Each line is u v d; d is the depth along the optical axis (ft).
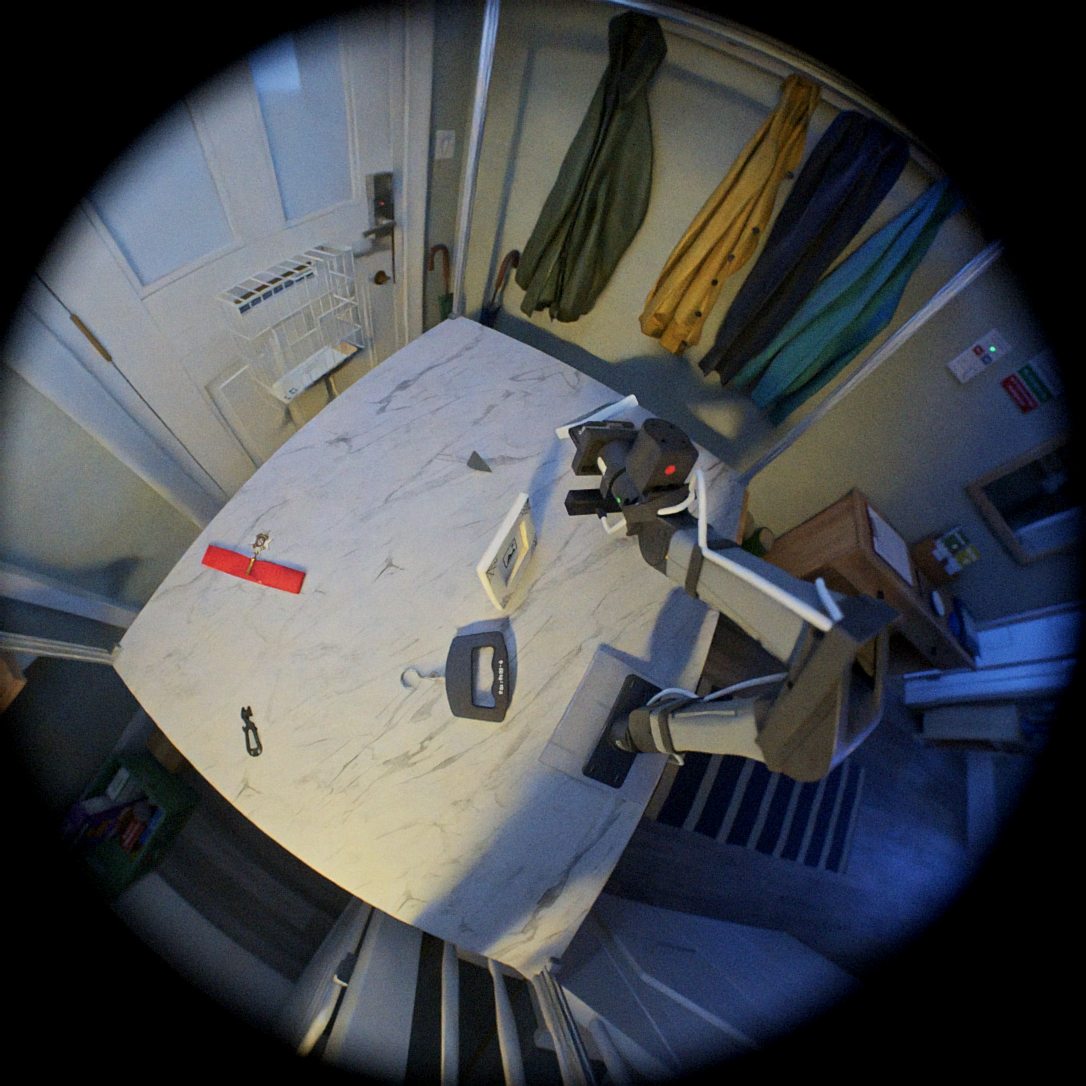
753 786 3.926
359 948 1.877
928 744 4.574
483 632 1.811
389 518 1.960
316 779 1.298
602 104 1.448
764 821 3.690
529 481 2.261
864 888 3.243
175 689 1.250
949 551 2.582
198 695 1.283
